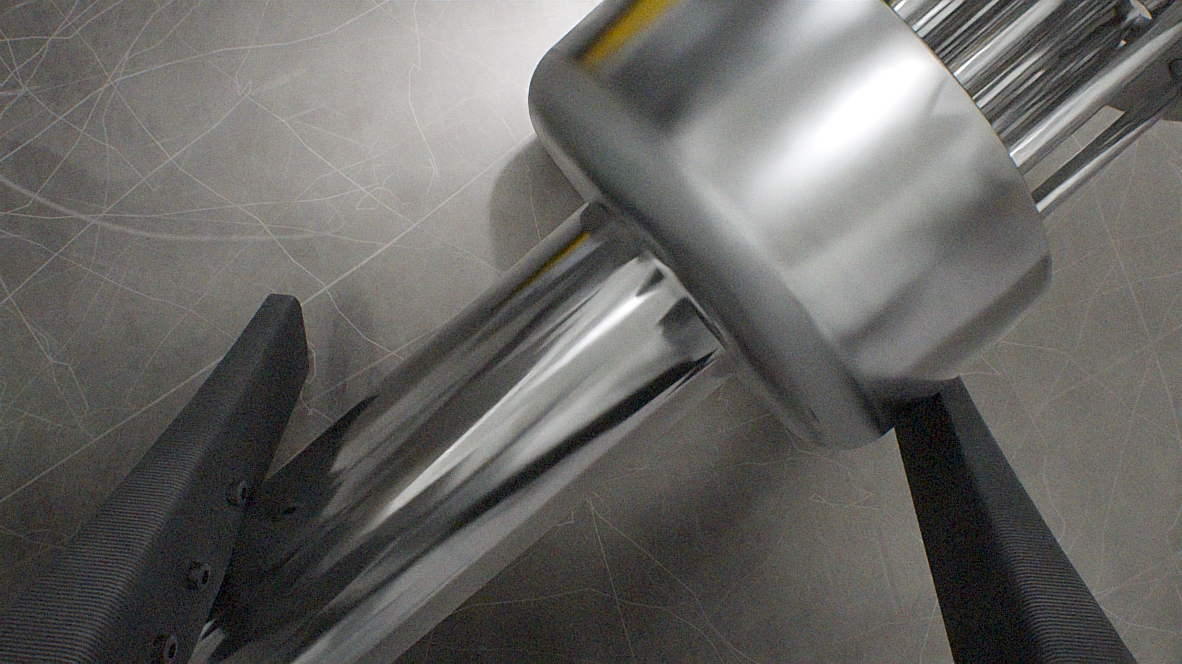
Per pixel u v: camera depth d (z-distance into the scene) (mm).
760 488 132
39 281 129
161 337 130
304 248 129
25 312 129
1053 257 131
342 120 129
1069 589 80
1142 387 132
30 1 127
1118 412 133
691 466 132
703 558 133
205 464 88
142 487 83
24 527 131
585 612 133
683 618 133
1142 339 132
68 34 127
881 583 133
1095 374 132
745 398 132
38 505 131
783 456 132
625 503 132
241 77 128
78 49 127
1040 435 133
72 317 129
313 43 128
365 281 130
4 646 69
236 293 130
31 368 130
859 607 133
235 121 128
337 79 128
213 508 90
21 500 131
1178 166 131
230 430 93
